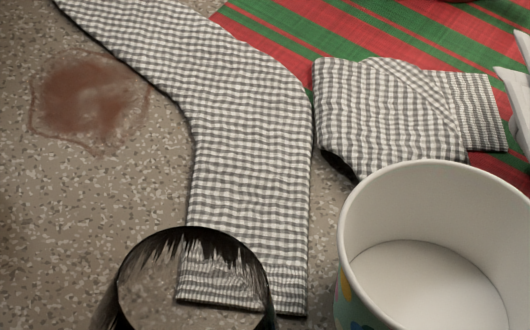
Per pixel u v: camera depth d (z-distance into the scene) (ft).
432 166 1.634
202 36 2.046
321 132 1.885
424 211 1.710
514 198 1.616
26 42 1.993
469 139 1.951
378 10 2.202
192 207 1.751
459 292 1.695
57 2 2.065
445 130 1.886
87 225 1.711
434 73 2.067
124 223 1.725
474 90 2.049
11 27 2.016
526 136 1.668
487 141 1.954
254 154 1.854
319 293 1.682
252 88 1.970
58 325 1.573
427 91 2.007
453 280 1.711
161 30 2.049
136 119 1.893
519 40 1.870
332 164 1.884
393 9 2.212
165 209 1.757
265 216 1.759
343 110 1.911
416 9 2.223
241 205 1.769
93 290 1.625
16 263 1.640
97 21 2.040
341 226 1.512
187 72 1.975
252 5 2.155
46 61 1.964
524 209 1.608
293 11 2.160
